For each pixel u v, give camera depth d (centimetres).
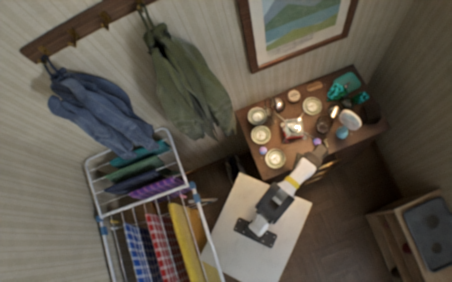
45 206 111.2
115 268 141.3
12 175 99.7
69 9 65.8
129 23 76.8
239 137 190.2
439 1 90.6
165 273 125.0
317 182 202.3
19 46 70.0
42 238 102.2
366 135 128.2
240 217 131.0
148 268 137.2
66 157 138.5
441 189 130.8
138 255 132.8
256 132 142.5
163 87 83.0
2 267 79.8
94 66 87.8
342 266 179.9
